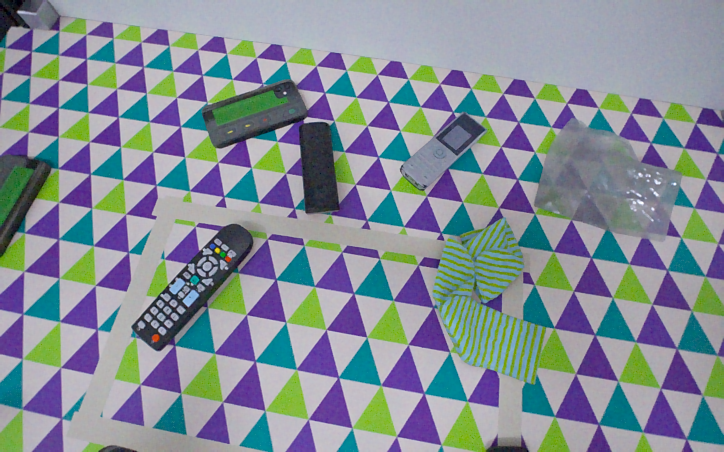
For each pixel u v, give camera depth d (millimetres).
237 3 599
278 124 589
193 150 583
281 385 461
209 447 435
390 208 550
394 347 479
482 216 547
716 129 609
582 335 486
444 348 479
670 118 615
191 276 487
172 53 655
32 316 487
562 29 544
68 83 629
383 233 535
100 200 550
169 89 626
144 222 538
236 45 663
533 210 551
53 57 650
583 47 564
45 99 616
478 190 562
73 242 525
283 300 499
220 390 458
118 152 580
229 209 546
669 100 623
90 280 506
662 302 503
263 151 583
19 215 530
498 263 506
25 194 539
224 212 545
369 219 543
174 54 654
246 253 508
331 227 538
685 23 502
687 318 495
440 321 492
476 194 560
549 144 594
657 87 604
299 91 626
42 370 463
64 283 504
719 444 440
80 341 477
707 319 495
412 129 601
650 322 493
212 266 492
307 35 634
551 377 467
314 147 563
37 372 462
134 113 607
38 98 617
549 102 624
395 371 469
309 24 613
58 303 494
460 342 466
